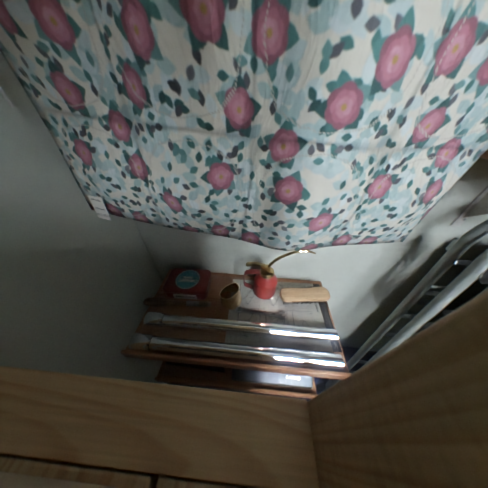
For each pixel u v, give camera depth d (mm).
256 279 511
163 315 451
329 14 125
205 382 566
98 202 284
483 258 317
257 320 484
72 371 349
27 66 191
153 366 662
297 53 141
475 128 196
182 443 112
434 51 147
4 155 234
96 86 187
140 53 152
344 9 122
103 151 234
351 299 654
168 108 173
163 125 187
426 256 493
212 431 116
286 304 524
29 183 261
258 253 537
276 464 106
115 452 108
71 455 106
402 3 122
